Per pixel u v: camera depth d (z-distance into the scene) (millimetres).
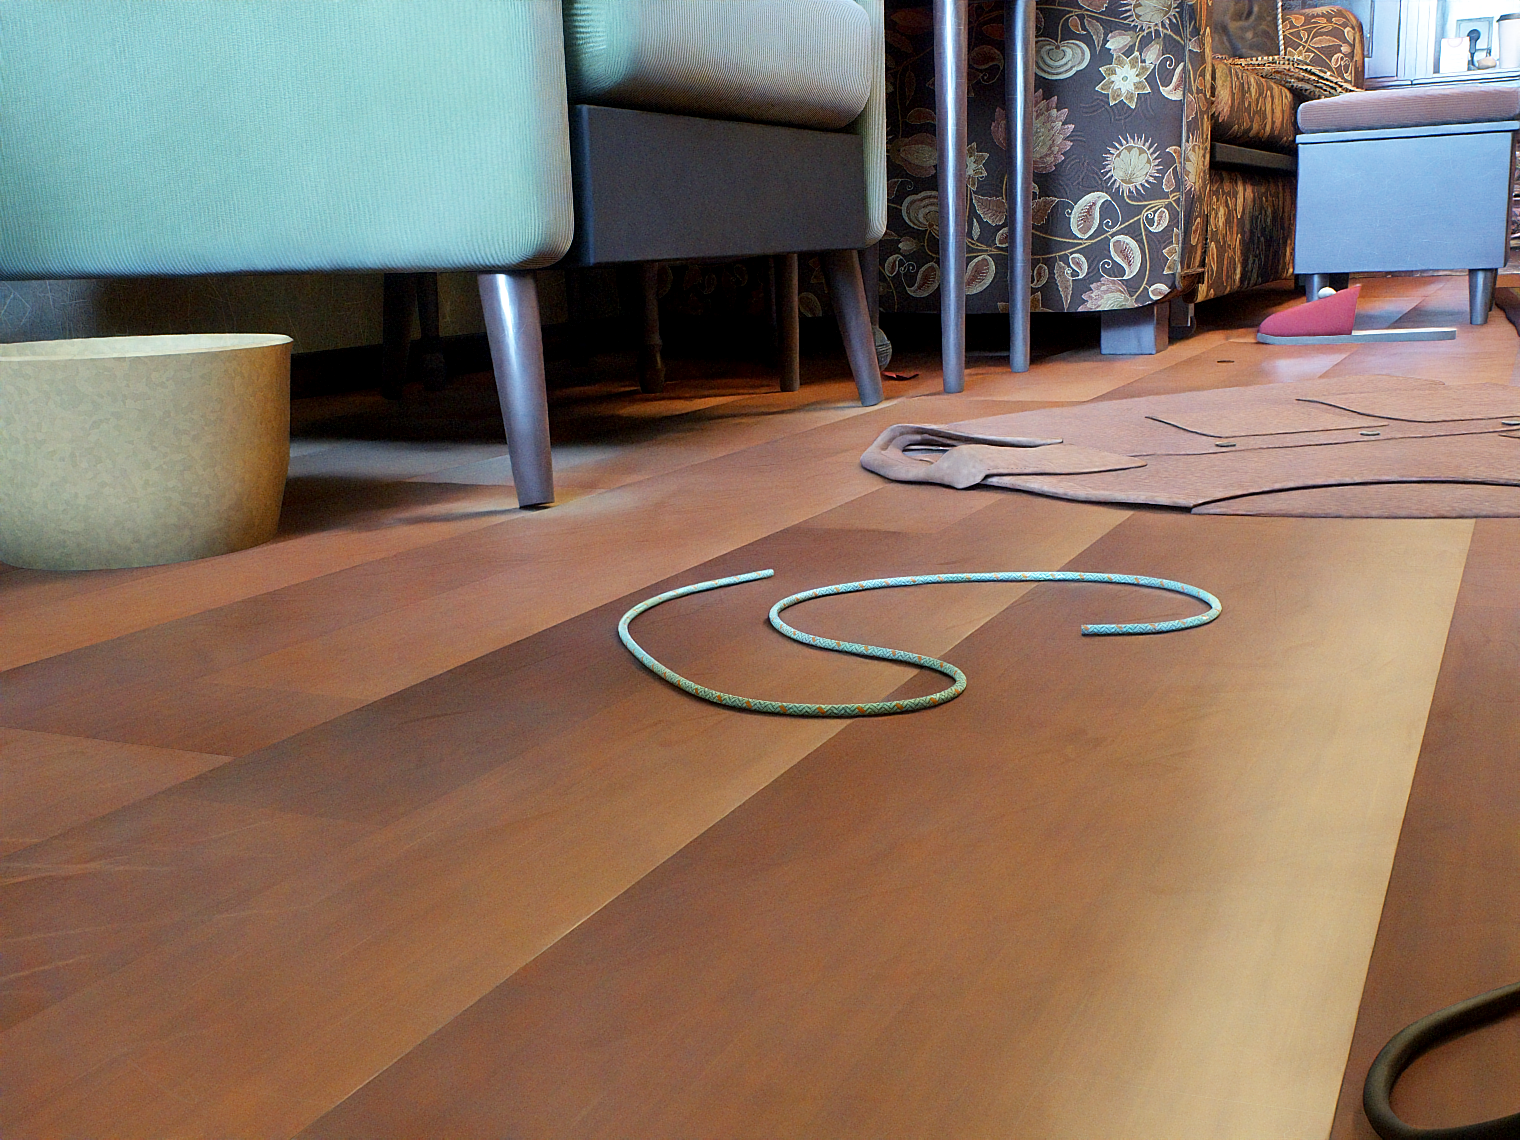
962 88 1823
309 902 480
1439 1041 377
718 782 571
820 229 1584
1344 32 3941
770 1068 374
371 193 1157
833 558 957
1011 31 2044
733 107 1388
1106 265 2243
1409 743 588
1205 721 621
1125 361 2239
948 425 1518
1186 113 2208
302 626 833
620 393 2045
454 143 1122
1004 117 2275
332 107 1153
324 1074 380
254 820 551
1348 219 2700
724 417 1730
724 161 1383
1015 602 828
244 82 1182
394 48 1123
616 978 423
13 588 957
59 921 474
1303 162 2713
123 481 985
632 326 2882
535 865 501
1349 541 952
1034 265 2285
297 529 1125
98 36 1231
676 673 716
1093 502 1117
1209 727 614
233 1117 363
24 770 615
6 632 844
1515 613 770
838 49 1536
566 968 430
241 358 1014
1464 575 853
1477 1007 384
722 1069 375
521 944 445
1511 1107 349
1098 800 540
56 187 1280
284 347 1059
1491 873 471
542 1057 383
